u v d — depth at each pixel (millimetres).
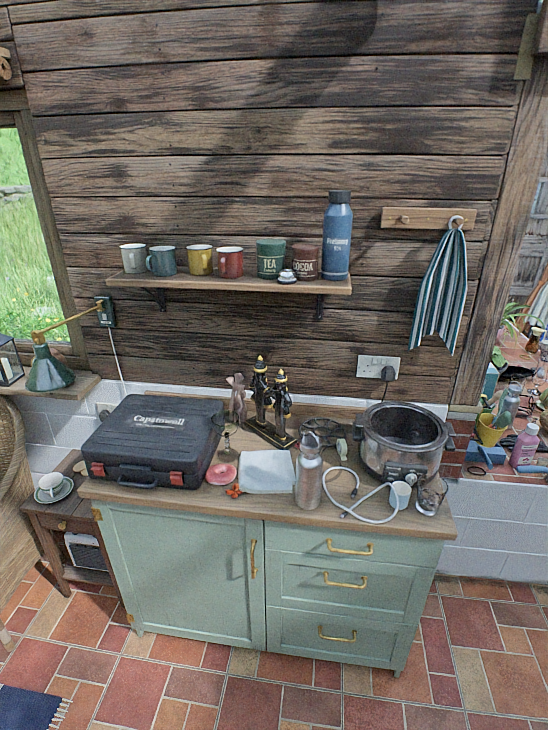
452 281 1169
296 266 1136
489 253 1171
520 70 959
